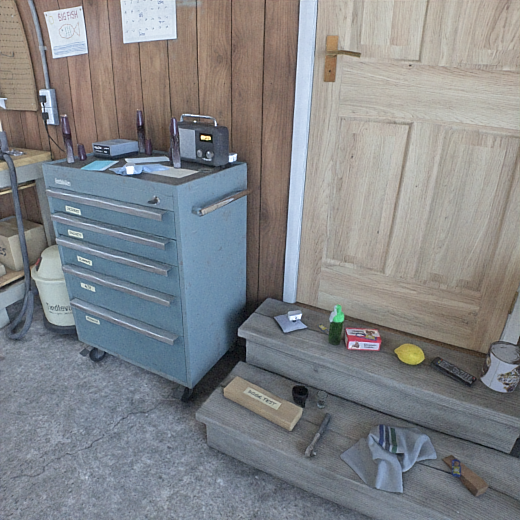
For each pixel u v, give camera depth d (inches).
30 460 53.92
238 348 79.72
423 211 53.79
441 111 48.05
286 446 50.58
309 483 51.06
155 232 52.47
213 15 56.38
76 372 71.76
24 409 62.56
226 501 50.33
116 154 62.71
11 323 82.34
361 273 61.66
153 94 66.53
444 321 58.46
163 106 66.55
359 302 63.84
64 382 69.17
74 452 55.81
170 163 60.25
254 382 61.11
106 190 53.68
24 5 72.16
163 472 53.91
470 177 49.55
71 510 47.75
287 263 66.59
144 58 64.57
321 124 55.58
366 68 50.10
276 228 65.56
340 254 62.26
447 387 51.22
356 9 48.08
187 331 57.39
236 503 50.12
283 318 63.42
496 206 49.50
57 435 58.37
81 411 63.26
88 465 53.99
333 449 50.31
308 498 51.04
